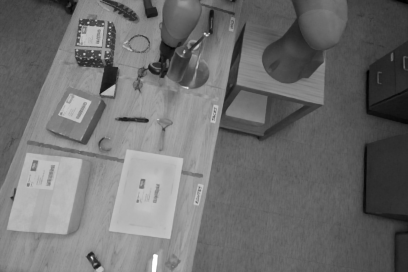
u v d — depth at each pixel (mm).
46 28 2117
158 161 1110
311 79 1361
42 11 2149
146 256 1041
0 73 1963
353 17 2706
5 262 955
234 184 2042
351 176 2227
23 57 2024
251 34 1371
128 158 1098
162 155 1126
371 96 2304
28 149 1070
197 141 1199
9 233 982
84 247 1012
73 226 954
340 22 931
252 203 2026
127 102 1192
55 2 2190
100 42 1150
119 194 1056
